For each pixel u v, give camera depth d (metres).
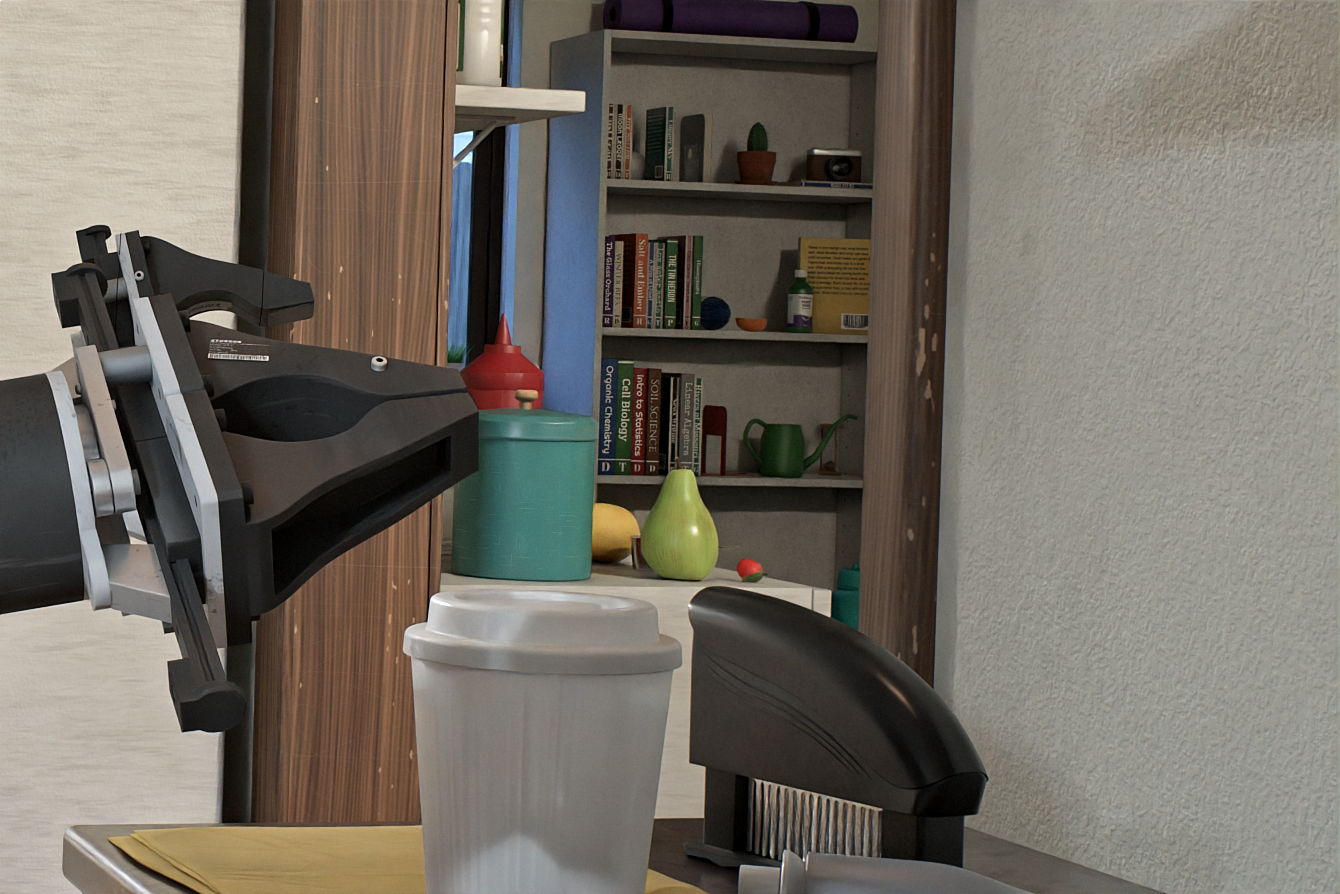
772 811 1.162
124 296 1.122
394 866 1.132
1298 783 1.079
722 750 1.176
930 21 1.332
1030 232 1.268
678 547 2.477
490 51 2.478
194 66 2.338
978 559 1.303
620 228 6.613
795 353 6.719
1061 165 1.246
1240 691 1.115
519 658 0.896
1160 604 1.167
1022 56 1.278
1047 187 1.256
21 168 2.306
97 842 1.189
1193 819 1.142
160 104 2.332
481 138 2.527
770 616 1.157
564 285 6.475
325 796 2.320
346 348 2.317
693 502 2.492
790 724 1.138
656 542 2.488
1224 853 1.122
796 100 6.707
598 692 0.898
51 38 2.310
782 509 6.720
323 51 2.307
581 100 2.455
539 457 2.440
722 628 1.176
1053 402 1.247
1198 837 1.138
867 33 6.781
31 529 0.638
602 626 0.904
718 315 6.479
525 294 6.599
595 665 0.894
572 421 2.447
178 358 0.665
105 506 0.635
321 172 2.309
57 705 2.322
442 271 2.332
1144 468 1.180
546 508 2.441
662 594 2.427
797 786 1.134
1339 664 1.058
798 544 6.731
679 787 2.434
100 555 0.631
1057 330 1.245
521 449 2.441
